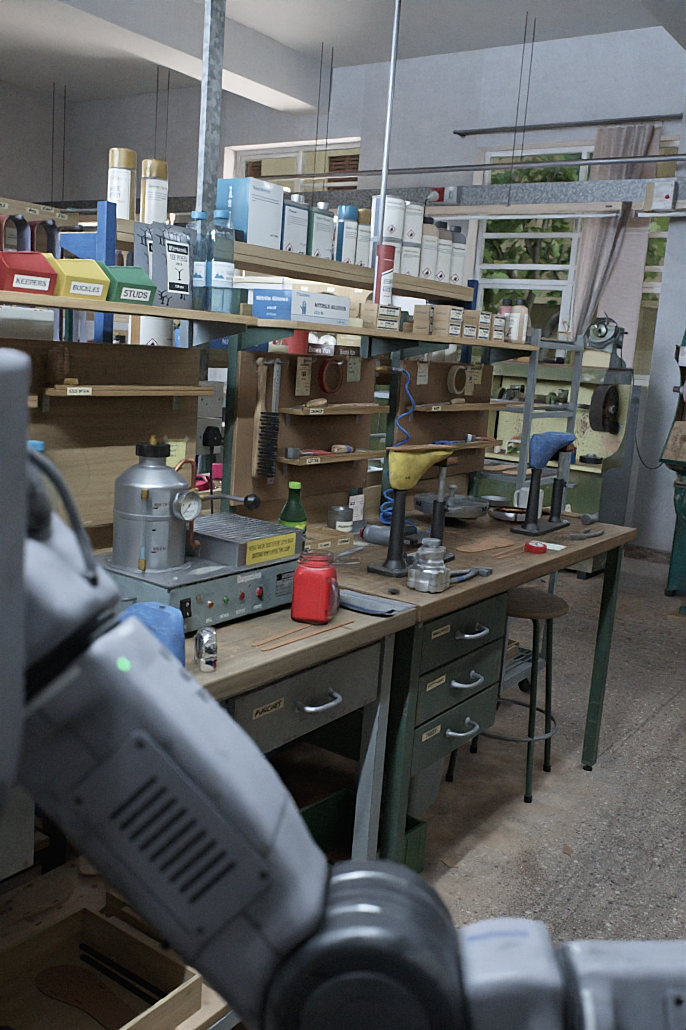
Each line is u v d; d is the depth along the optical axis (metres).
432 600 2.049
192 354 2.163
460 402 3.153
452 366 3.142
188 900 0.456
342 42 7.622
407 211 3.064
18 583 0.393
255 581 1.794
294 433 2.521
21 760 0.455
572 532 2.901
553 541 2.819
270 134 8.825
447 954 0.468
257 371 2.326
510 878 2.559
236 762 0.474
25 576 0.405
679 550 5.791
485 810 2.931
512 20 6.840
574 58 7.113
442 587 2.120
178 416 2.158
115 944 1.804
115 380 1.989
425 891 0.506
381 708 1.985
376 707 1.982
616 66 6.940
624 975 0.463
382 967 0.444
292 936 0.453
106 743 0.452
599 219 7.016
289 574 1.879
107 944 1.818
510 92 7.430
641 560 6.896
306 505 2.688
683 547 5.776
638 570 6.550
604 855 2.715
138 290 1.798
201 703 0.493
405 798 2.141
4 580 0.370
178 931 0.458
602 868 2.645
